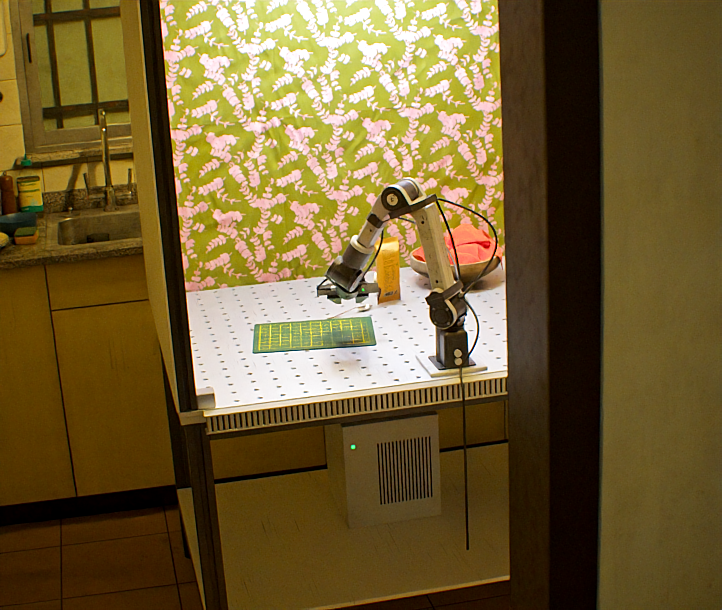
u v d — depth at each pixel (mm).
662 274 1495
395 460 3450
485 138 3726
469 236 3612
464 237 3612
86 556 3883
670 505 1592
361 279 3086
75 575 3772
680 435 1565
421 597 3567
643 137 1440
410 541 3395
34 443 3973
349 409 2871
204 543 2931
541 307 1495
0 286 3809
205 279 3666
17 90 4216
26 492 4015
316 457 4186
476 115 3700
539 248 1478
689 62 1425
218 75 3507
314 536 3450
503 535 3396
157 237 2733
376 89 3614
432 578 3204
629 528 1589
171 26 3440
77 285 3858
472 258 3544
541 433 1548
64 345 3903
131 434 4031
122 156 4355
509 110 1523
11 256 3819
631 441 1552
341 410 2865
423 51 3611
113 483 4067
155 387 4003
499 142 3739
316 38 3535
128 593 3662
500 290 3528
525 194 1504
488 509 3544
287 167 3624
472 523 3472
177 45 3458
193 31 3457
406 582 3192
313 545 3402
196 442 2867
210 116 3535
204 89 3509
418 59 3615
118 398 3988
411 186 2929
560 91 1400
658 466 1571
